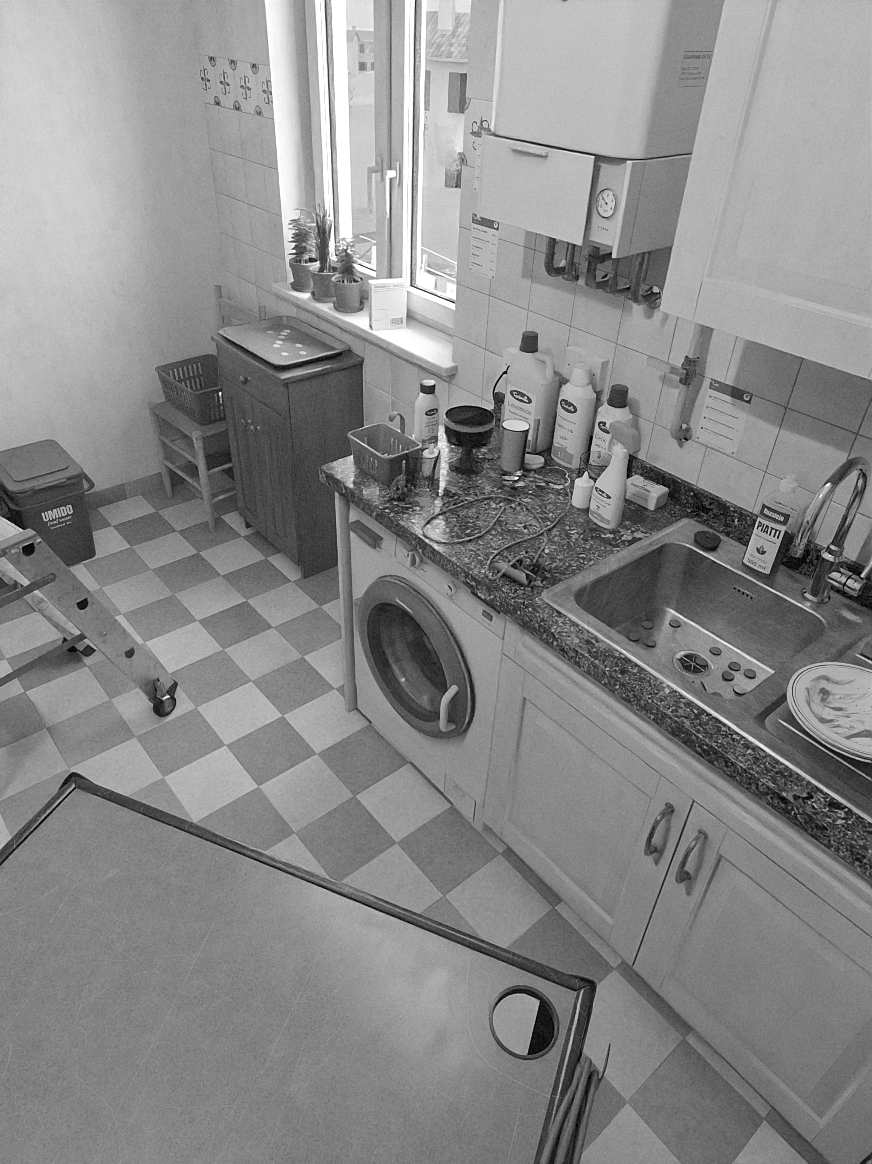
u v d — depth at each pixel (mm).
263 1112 689
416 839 2139
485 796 2050
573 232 1541
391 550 1951
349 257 2609
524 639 1627
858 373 1154
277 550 3225
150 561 3131
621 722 1481
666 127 1409
